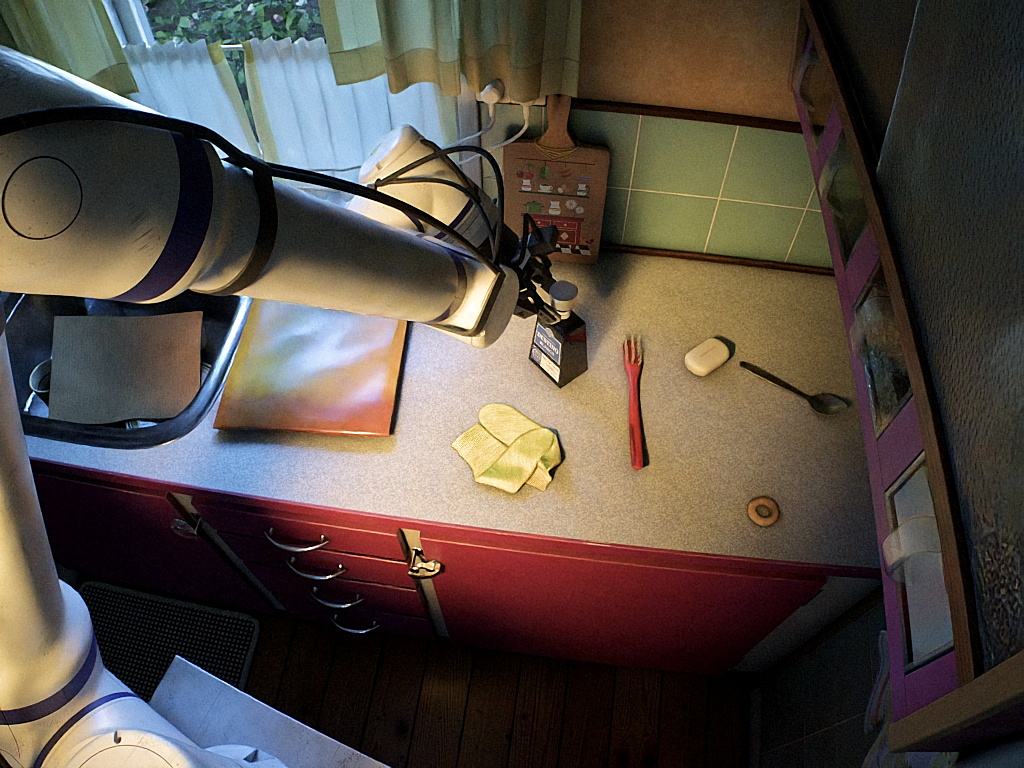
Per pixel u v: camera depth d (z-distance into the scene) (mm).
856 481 1010
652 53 975
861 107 618
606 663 1536
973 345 377
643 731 1548
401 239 633
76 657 586
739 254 1258
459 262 759
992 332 352
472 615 1358
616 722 1563
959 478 389
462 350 1167
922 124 447
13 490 480
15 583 506
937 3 400
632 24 943
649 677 1620
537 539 981
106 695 629
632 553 976
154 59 1101
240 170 437
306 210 489
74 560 1584
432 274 681
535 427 1077
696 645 1334
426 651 1671
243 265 438
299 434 1082
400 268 619
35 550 523
